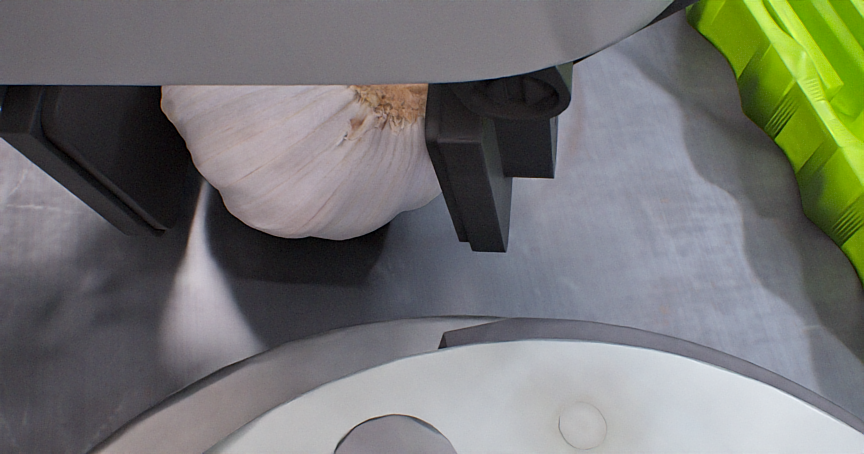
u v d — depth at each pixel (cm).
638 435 7.7
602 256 16.4
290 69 6.7
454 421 7.5
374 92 12.5
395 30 6.1
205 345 14.5
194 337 14.5
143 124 13.6
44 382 13.8
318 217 13.2
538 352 7.9
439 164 11.2
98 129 12.4
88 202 13.4
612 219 16.9
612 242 16.6
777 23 18.3
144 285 14.9
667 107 18.4
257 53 6.5
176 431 10.7
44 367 13.9
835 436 7.9
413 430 7.4
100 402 13.8
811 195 17.3
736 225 17.2
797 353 16.0
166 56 6.7
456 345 8.4
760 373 8.7
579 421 7.7
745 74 18.7
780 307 16.4
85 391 13.9
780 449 7.8
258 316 14.9
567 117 17.9
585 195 17.0
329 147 12.4
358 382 7.6
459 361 7.8
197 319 14.7
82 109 12.0
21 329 14.2
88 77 7.1
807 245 17.2
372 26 6.1
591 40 6.1
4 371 13.8
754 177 17.8
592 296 16.0
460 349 7.9
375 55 6.4
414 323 11.8
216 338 14.6
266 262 15.4
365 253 15.8
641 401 7.9
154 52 6.6
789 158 18.1
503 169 12.8
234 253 15.4
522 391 7.7
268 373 11.2
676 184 17.5
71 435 13.5
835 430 8.0
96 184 12.8
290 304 15.1
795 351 16.0
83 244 15.1
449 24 6.0
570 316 15.7
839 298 16.7
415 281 15.6
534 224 16.6
